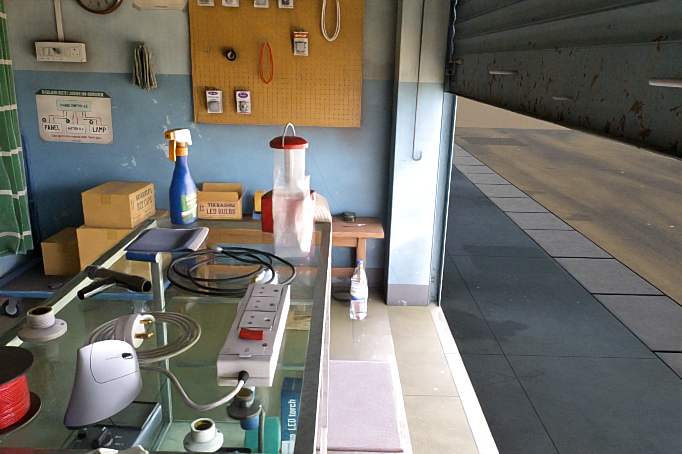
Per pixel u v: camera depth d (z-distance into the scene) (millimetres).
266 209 1271
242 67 2950
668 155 848
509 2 1807
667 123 911
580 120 1243
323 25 2889
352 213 3092
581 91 1242
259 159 3114
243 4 2861
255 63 2944
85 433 847
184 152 1306
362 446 1937
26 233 2877
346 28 2892
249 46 2919
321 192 3166
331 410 2139
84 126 3065
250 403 971
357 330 2794
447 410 2166
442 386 2327
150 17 2904
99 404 605
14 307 2802
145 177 3146
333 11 2869
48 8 2894
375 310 3025
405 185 2898
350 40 2909
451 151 2856
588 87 1207
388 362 2486
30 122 3061
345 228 2958
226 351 685
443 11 2657
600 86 1151
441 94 2766
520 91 1668
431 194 2911
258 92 3010
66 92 3013
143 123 3060
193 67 2951
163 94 3015
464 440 1996
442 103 2781
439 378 2386
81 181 3154
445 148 2913
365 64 2967
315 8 2865
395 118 2837
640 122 994
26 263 3105
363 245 2929
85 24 2916
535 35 1579
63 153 3109
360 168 3126
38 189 3168
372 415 2114
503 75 1849
